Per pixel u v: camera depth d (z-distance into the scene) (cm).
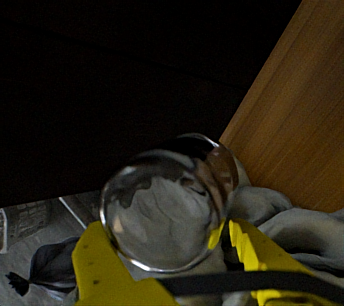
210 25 48.2
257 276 6.5
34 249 186.8
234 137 23.5
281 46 19.5
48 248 137.5
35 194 48.6
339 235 19.3
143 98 49.8
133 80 45.4
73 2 31.6
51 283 137.4
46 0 29.8
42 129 40.5
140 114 52.2
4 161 40.0
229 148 24.1
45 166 45.7
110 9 34.9
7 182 42.9
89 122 45.4
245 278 6.5
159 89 50.9
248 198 23.2
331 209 22.9
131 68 43.4
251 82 71.8
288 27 19.0
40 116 38.8
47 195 50.8
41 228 163.9
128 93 46.6
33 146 41.5
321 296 6.3
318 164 21.8
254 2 51.6
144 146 60.2
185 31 45.5
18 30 30.0
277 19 60.1
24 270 205.5
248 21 54.2
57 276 136.7
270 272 6.5
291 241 22.3
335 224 19.4
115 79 42.9
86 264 8.5
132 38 39.9
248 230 11.1
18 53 31.5
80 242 9.3
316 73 19.2
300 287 6.3
